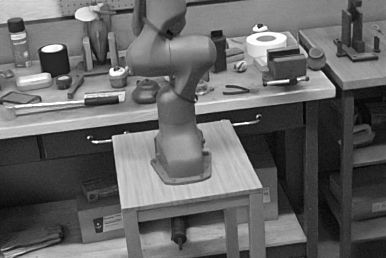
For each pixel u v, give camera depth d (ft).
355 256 10.057
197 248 9.146
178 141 6.729
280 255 9.261
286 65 7.864
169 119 6.720
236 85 8.284
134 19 7.631
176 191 6.541
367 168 10.370
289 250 9.246
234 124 8.173
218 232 9.435
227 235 8.329
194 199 6.429
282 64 7.852
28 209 10.329
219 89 8.304
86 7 8.928
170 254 9.073
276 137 10.358
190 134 6.782
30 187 10.558
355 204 9.591
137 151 7.321
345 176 8.856
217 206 6.507
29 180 10.508
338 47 8.906
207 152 6.825
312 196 8.904
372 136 9.174
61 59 9.000
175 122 6.721
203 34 9.918
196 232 9.474
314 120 8.456
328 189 10.484
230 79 8.556
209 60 6.492
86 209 9.220
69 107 8.162
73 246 9.398
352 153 8.731
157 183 6.699
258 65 8.790
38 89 8.738
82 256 9.179
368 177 10.134
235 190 6.477
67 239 9.556
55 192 10.648
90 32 8.957
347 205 9.043
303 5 9.934
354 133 9.537
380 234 9.373
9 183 10.485
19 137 8.040
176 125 6.742
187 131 6.774
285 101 8.088
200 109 7.989
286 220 9.568
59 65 9.009
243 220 9.548
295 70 7.903
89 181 9.538
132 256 6.577
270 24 9.987
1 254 9.358
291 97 8.077
